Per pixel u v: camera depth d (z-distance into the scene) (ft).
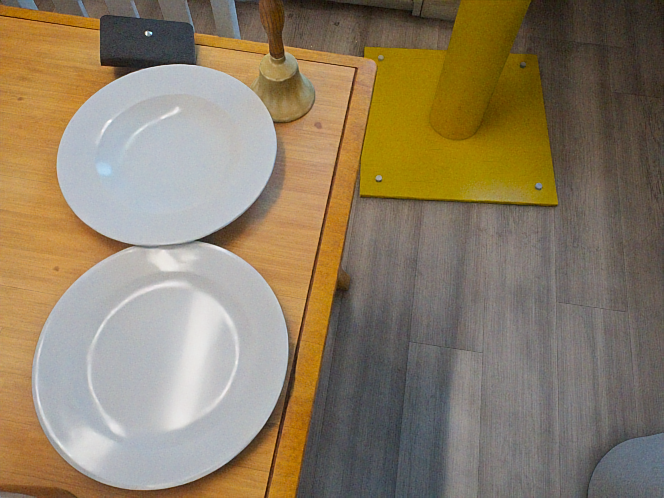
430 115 5.127
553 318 4.410
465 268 4.586
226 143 2.056
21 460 1.628
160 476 1.555
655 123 5.242
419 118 5.181
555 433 4.038
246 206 1.878
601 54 5.604
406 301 4.458
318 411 4.086
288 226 1.966
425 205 4.837
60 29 2.354
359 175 4.961
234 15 3.245
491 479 3.901
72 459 1.567
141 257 1.844
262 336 1.742
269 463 1.632
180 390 1.692
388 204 4.837
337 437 4.010
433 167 4.951
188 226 1.854
